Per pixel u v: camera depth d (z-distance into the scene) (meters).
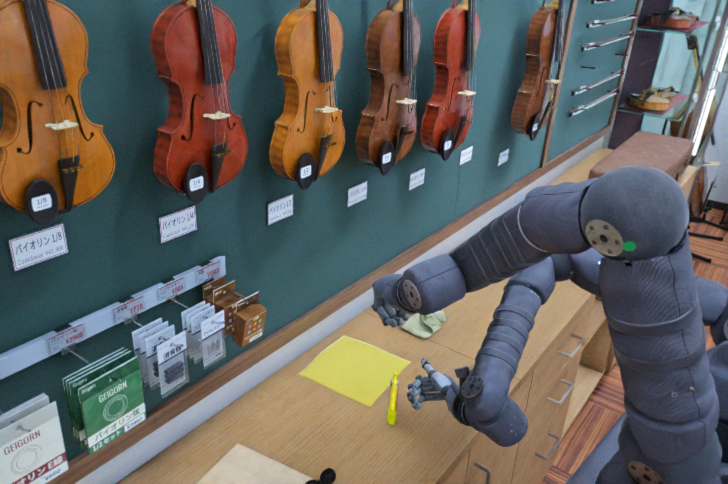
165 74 0.887
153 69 0.958
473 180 2.064
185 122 0.919
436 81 1.549
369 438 1.313
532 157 2.463
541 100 2.042
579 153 3.058
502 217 0.797
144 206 1.019
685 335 0.660
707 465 0.757
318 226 1.428
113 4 0.877
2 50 0.692
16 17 0.694
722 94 3.574
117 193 0.971
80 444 0.934
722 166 4.704
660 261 0.614
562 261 1.249
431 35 1.582
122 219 0.992
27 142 0.742
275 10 1.126
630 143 2.910
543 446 2.007
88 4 0.849
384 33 1.253
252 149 1.181
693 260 3.996
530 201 0.726
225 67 0.946
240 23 1.069
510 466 1.707
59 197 0.795
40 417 0.841
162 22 0.863
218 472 1.206
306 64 1.086
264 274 1.321
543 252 0.749
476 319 1.748
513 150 2.275
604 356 2.673
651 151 2.810
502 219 0.796
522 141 2.322
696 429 0.713
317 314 1.512
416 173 1.727
